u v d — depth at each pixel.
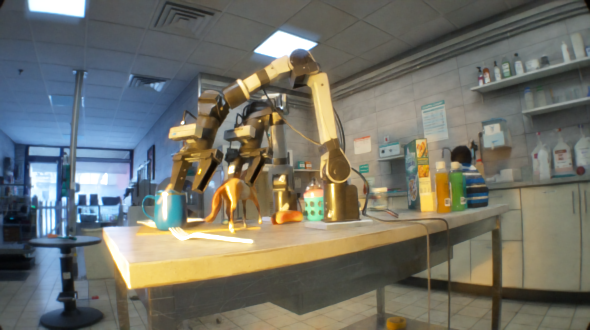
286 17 2.870
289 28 3.075
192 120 4.124
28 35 2.482
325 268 0.574
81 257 4.798
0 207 5.209
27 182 7.077
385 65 3.895
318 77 0.795
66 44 2.831
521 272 2.013
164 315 0.388
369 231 0.621
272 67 0.790
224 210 3.311
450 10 2.703
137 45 3.123
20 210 5.476
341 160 0.756
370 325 1.465
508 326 1.644
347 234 0.594
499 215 1.157
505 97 2.665
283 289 0.514
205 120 0.734
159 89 4.401
